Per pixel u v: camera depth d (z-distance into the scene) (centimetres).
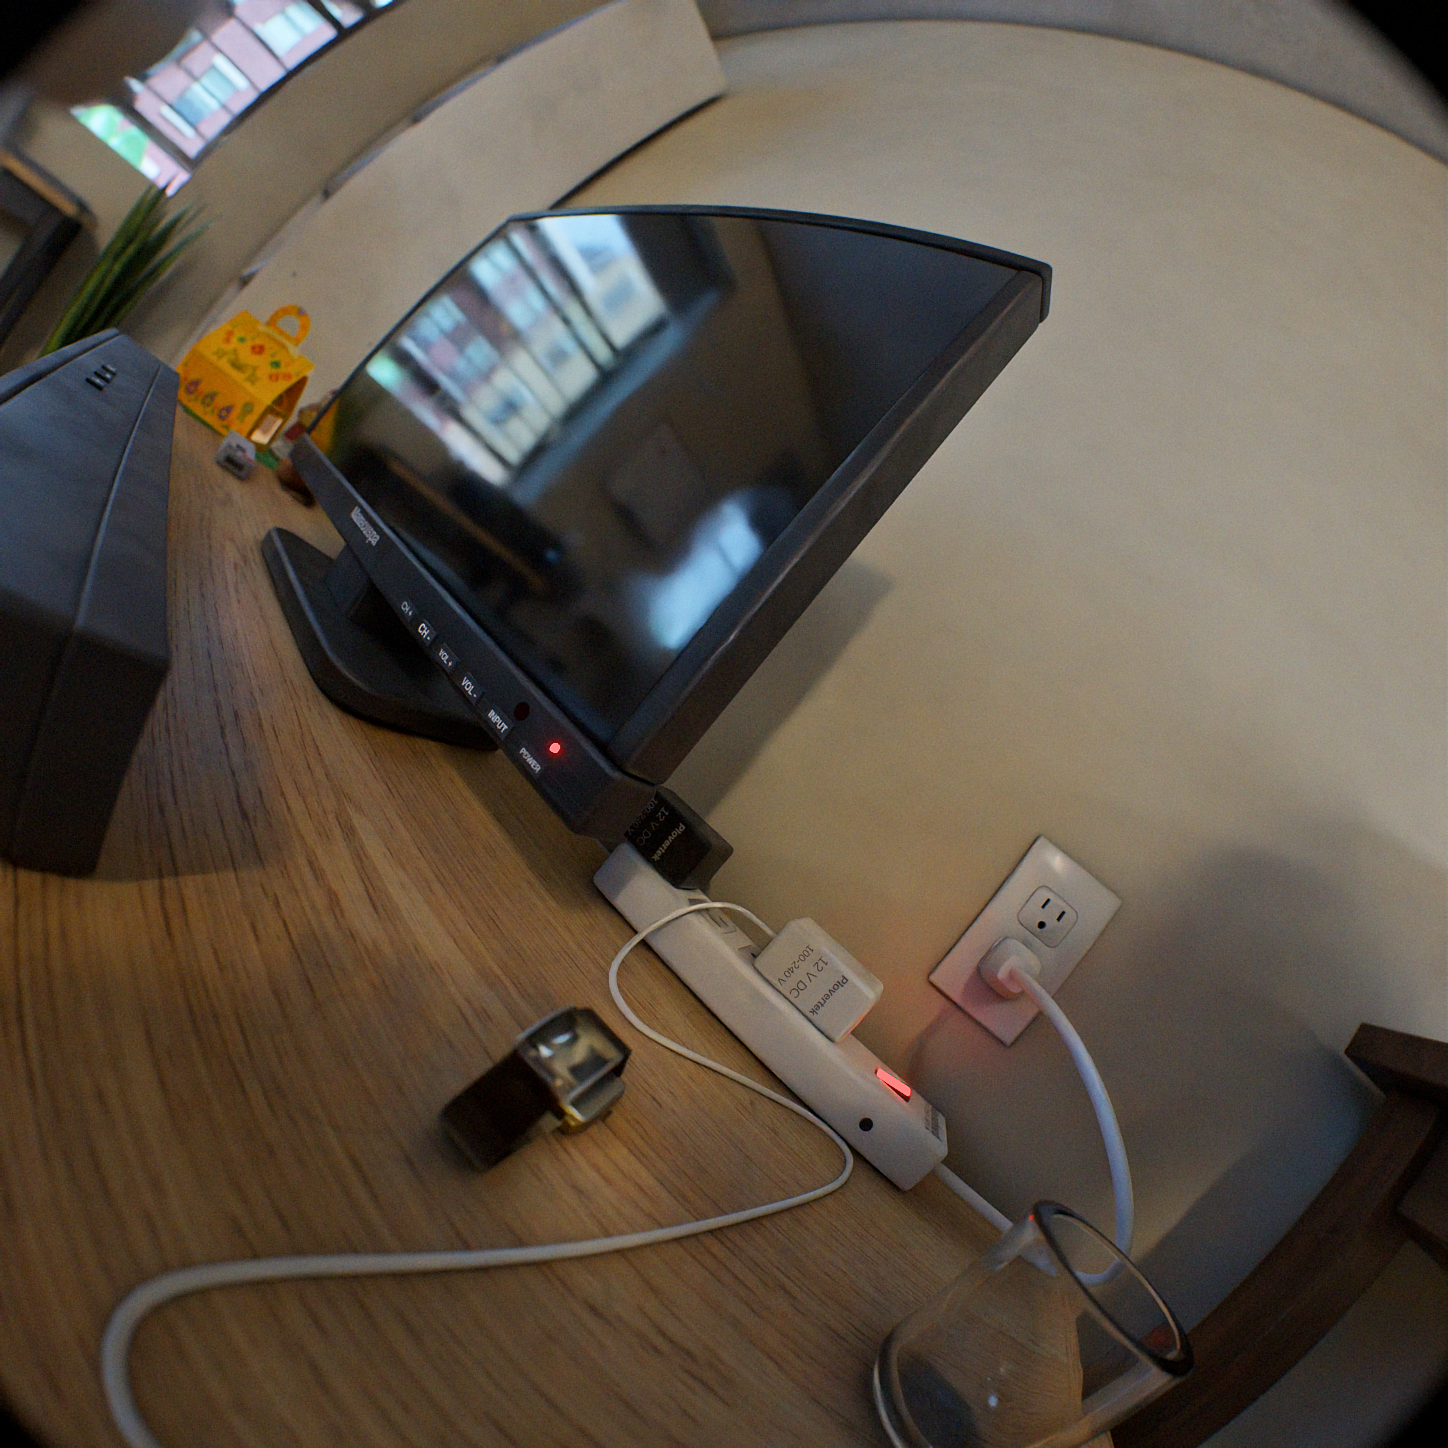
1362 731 24.3
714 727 42.0
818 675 40.2
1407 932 19.9
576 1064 12.0
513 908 23.6
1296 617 27.9
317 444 40.7
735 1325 10.5
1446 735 20.8
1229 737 28.6
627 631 21.5
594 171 81.1
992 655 36.0
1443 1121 10.4
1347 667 25.5
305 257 59.8
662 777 22.1
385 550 29.5
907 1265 16.9
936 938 33.0
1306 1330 10.0
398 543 29.2
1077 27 54.4
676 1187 14.7
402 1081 11.6
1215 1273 19.0
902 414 19.5
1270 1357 10.3
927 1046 31.3
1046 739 33.4
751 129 71.1
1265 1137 21.0
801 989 27.0
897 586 39.7
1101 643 33.4
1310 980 22.6
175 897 10.2
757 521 20.8
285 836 15.6
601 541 23.3
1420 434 23.6
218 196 74.7
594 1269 10.2
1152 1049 26.1
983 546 38.0
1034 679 34.6
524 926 23.0
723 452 22.3
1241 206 34.5
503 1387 6.1
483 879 23.8
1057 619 34.9
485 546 26.2
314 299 65.9
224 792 14.5
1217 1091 23.5
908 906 34.1
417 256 73.1
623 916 31.2
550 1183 11.9
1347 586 26.3
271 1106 8.3
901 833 35.4
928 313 20.7
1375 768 23.4
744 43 99.8
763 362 23.1
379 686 27.0
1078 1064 18.2
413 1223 8.4
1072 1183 25.4
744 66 88.9
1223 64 39.4
